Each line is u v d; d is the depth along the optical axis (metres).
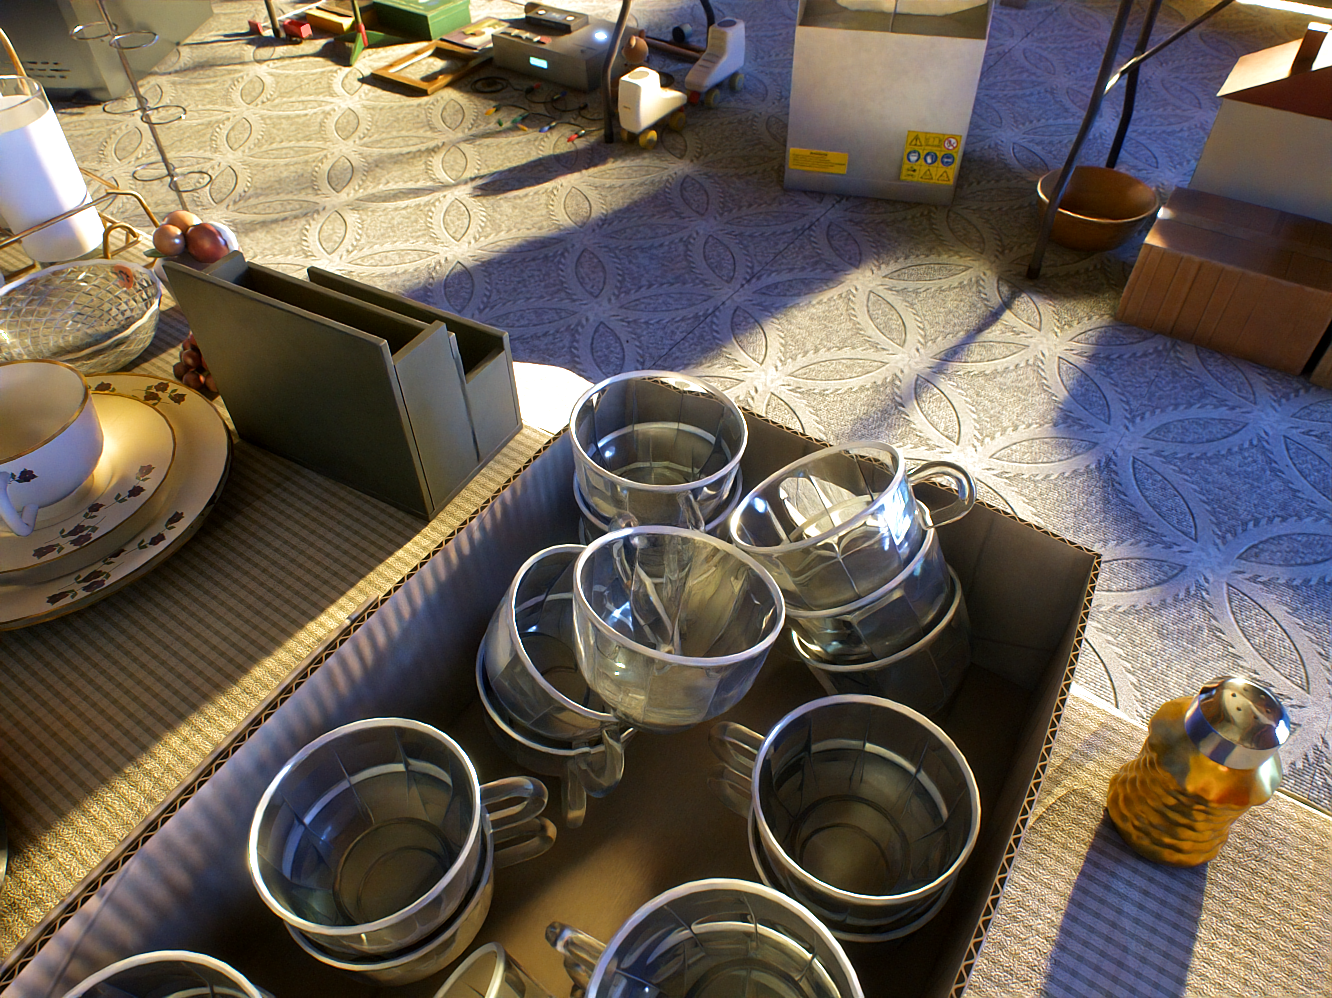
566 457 0.466
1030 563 0.421
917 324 2.197
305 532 0.557
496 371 0.566
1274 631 1.590
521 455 0.600
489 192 2.654
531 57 3.125
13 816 0.438
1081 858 0.417
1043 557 0.414
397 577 0.533
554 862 0.415
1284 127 2.139
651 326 2.209
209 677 0.489
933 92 2.363
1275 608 1.622
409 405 0.504
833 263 2.378
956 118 2.393
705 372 2.089
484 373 0.555
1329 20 3.407
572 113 2.990
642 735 0.457
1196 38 3.315
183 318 0.709
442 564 0.409
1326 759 1.428
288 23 3.428
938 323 2.198
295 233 2.521
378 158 2.805
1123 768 0.427
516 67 3.190
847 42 2.330
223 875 0.356
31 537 0.517
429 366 0.508
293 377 0.529
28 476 0.499
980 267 2.354
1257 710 0.357
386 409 0.502
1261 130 2.167
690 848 0.418
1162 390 2.021
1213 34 3.337
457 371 0.531
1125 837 0.416
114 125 2.987
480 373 0.552
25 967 0.289
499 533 0.439
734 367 2.099
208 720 0.471
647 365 2.109
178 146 2.880
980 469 1.866
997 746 0.449
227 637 0.506
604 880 0.409
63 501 0.541
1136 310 2.150
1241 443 1.904
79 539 0.513
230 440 0.585
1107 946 0.391
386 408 0.501
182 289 0.527
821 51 2.360
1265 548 1.715
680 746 0.452
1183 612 1.620
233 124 2.977
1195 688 1.517
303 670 0.365
